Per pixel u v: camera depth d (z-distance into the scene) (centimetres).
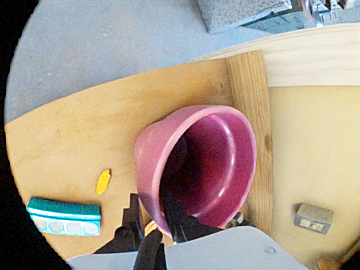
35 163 10.2
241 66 29.6
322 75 21.4
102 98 16.3
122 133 18.4
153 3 100.0
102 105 16.4
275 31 217.7
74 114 13.9
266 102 28.6
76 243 12.2
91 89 15.2
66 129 13.3
